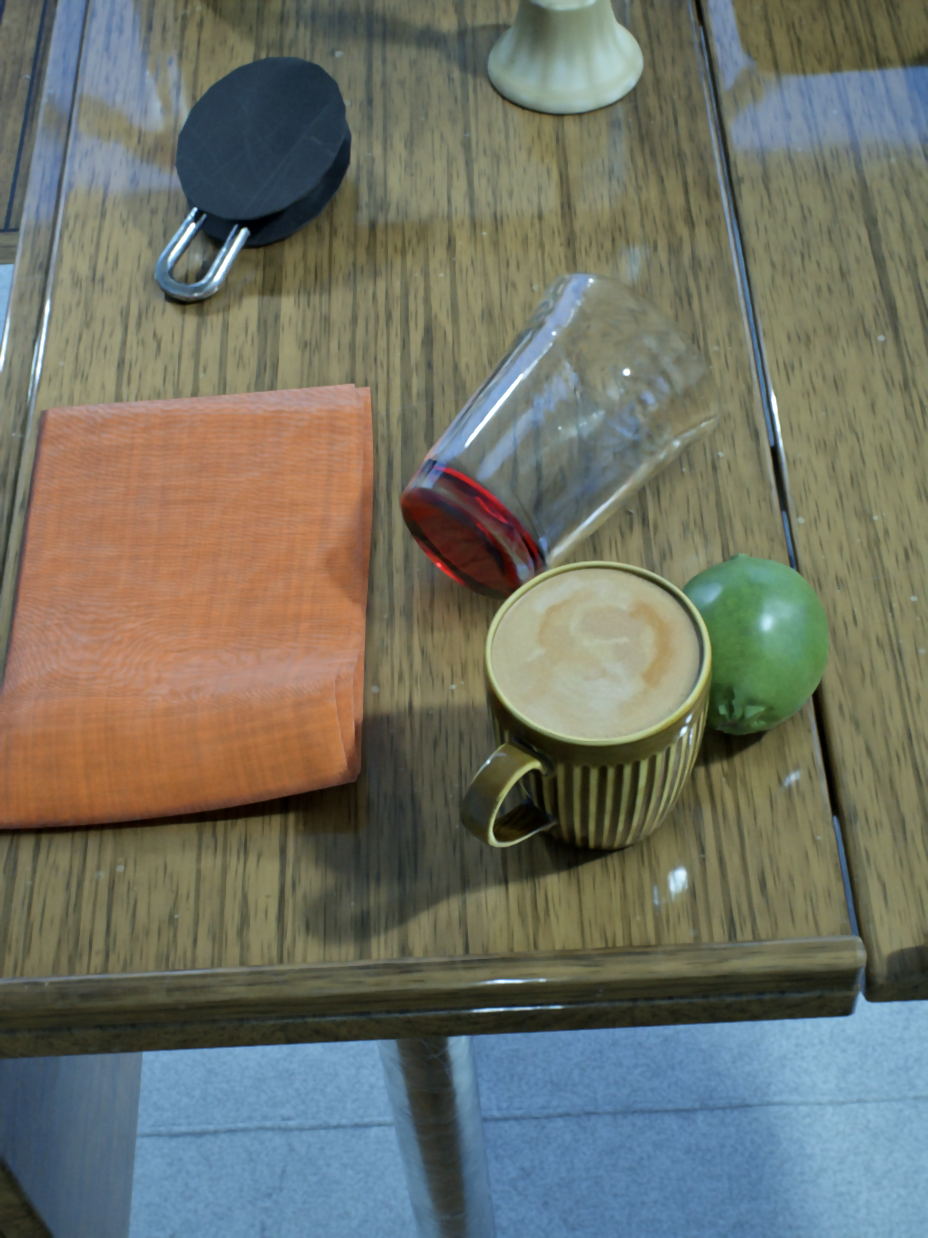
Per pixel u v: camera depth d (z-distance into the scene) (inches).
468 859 28.98
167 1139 57.18
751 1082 57.25
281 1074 58.23
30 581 32.51
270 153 37.10
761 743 29.95
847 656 30.86
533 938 28.12
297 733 29.11
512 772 26.05
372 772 30.02
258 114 37.48
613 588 27.62
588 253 36.91
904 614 31.31
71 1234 36.18
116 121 40.14
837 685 30.53
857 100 39.24
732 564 29.26
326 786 29.11
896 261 36.32
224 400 34.77
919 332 35.16
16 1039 27.77
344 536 32.55
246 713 29.46
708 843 28.92
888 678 30.56
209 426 34.28
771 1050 57.83
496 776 26.04
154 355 35.88
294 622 31.50
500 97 39.92
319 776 29.03
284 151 37.09
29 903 28.94
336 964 27.11
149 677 30.55
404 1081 34.17
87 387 35.47
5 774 29.71
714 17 41.16
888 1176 55.30
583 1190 55.54
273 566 32.23
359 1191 55.89
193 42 41.64
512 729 26.58
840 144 38.44
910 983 27.51
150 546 32.74
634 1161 55.98
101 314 36.63
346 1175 56.21
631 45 40.09
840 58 40.09
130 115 40.23
